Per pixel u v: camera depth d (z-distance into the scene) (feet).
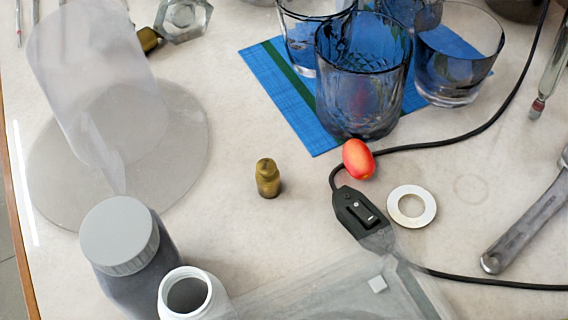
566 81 1.657
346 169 1.480
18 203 1.472
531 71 1.695
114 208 1.027
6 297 4.043
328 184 1.451
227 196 1.447
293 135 1.572
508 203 1.367
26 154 1.597
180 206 1.434
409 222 1.340
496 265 1.253
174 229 1.388
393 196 1.395
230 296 1.256
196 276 1.041
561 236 1.285
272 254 1.324
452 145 1.510
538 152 1.471
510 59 1.738
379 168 1.474
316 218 1.384
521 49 1.771
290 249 1.330
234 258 1.323
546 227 1.308
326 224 1.370
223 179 1.485
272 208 1.413
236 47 1.853
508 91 1.638
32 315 1.235
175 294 1.115
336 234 1.349
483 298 1.201
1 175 4.923
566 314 1.143
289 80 1.718
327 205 1.407
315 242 1.338
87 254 0.961
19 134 1.658
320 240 1.341
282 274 1.286
